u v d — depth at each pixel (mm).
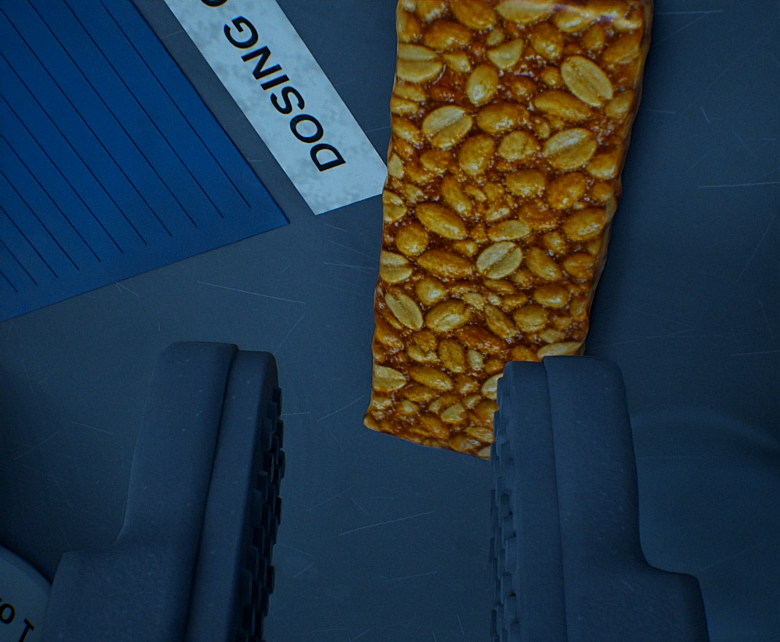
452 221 252
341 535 359
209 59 263
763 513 303
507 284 259
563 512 104
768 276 257
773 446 287
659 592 98
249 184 282
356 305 298
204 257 302
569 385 115
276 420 119
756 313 264
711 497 305
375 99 258
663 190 251
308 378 320
